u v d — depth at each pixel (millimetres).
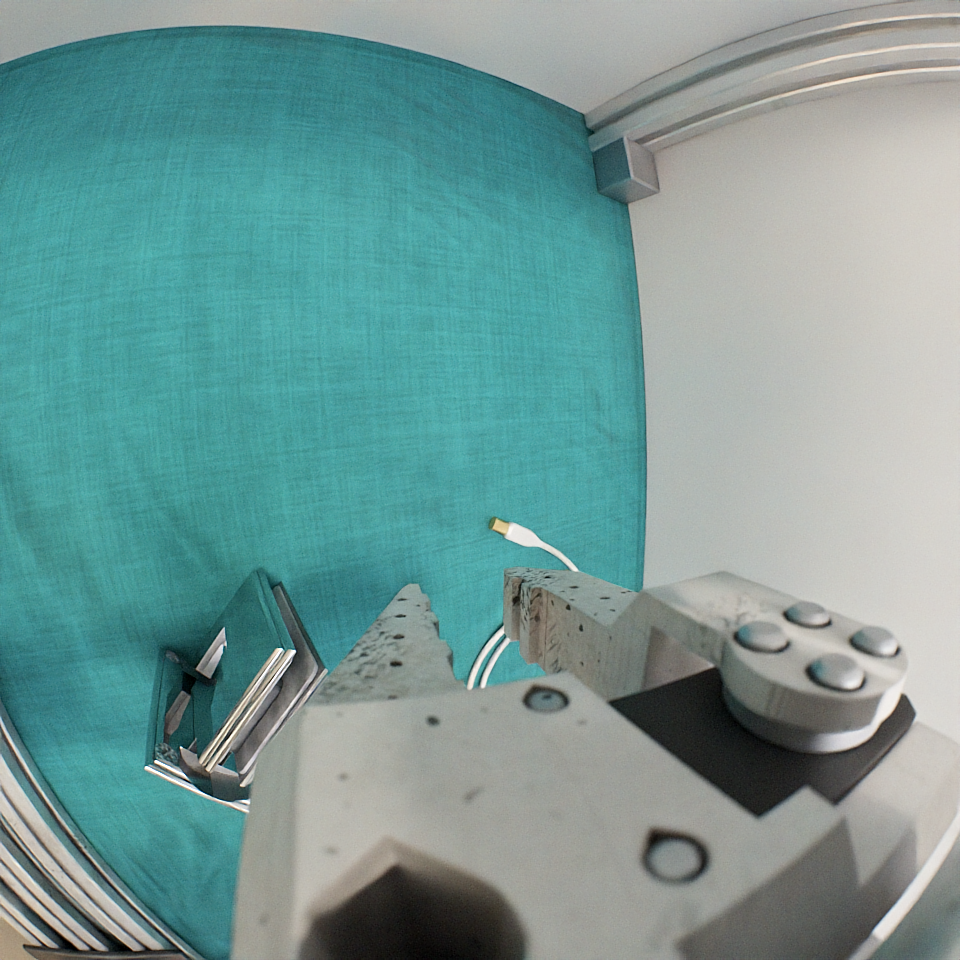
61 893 95
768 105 174
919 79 79
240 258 168
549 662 89
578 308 284
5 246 95
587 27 165
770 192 206
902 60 74
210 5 100
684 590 55
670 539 331
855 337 188
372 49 175
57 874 90
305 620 207
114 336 141
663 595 54
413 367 225
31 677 122
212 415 172
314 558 207
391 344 216
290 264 181
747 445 265
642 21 152
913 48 59
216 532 179
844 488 210
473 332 242
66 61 73
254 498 188
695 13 133
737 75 160
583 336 289
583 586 91
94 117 102
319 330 195
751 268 235
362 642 65
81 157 106
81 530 141
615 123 248
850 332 190
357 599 222
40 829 92
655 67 197
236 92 142
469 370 243
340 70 169
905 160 121
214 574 180
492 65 210
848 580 211
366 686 51
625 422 322
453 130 215
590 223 283
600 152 270
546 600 89
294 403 193
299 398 194
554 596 86
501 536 269
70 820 120
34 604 126
